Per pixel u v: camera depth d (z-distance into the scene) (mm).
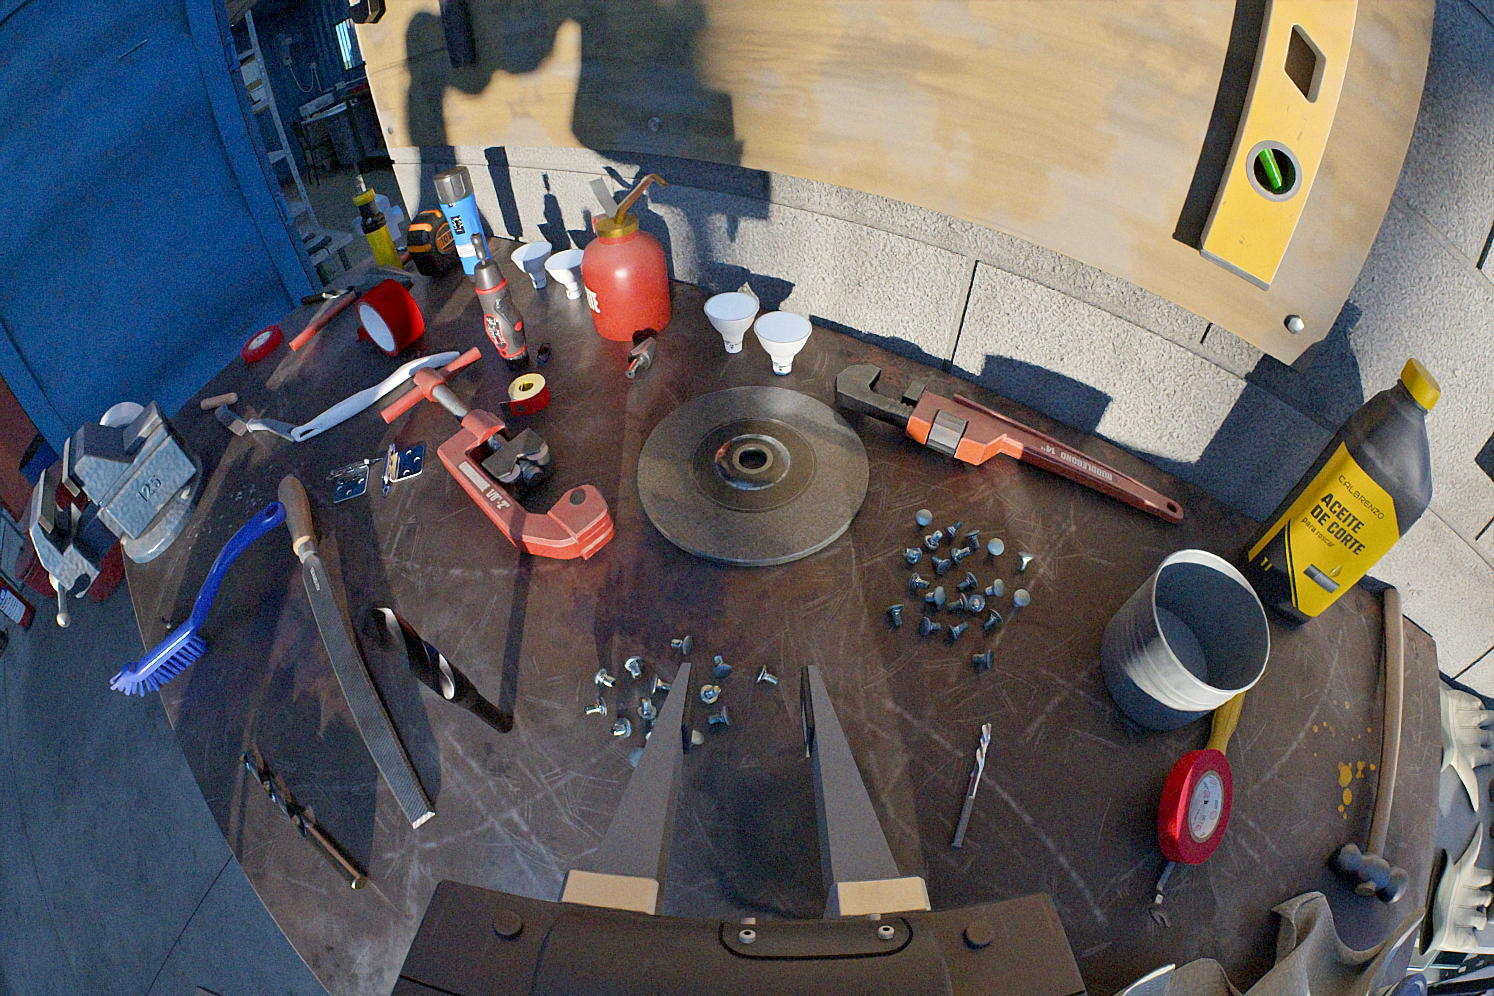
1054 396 468
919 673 339
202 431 524
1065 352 432
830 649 352
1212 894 218
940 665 341
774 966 67
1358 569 256
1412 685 260
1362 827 204
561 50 442
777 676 342
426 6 452
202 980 581
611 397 505
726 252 568
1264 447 356
